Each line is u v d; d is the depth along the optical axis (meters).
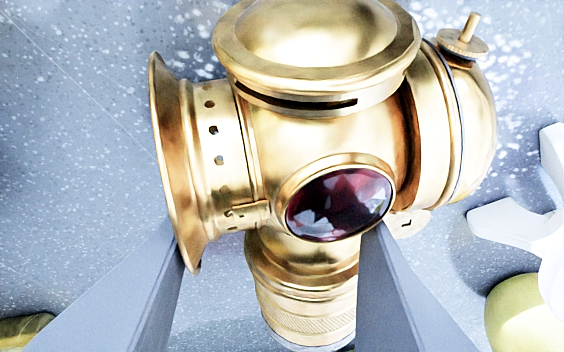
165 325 0.129
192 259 0.131
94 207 0.202
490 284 0.291
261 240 0.174
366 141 0.122
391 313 0.124
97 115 0.171
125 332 0.094
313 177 0.119
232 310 0.272
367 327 0.140
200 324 0.278
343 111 0.111
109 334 0.093
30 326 0.238
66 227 0.208
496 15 0.165
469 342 0.111
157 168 0.192
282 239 0.164
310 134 0.119
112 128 0.176
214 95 0.129
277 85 0.104
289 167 0.122
